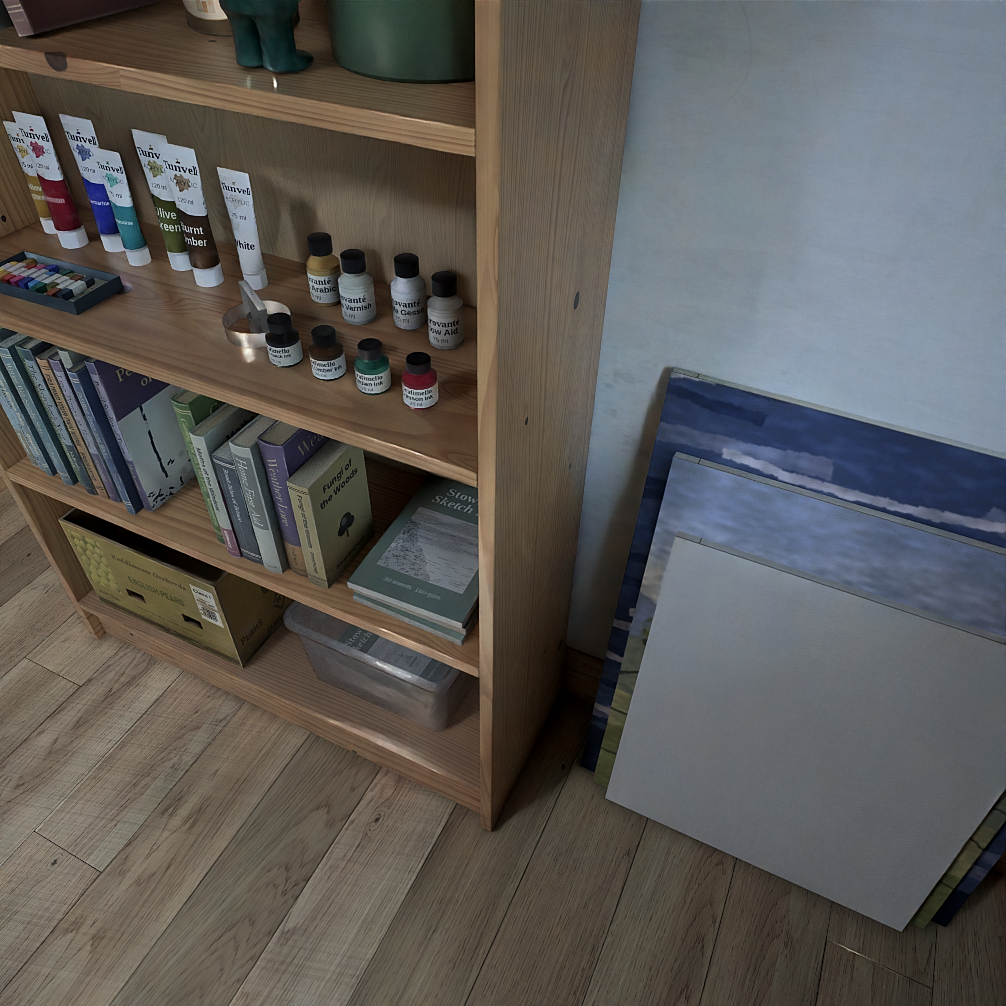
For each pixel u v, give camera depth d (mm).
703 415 961
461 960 1151
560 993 1122
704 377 946
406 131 571
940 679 957
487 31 502
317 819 1304
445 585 1029
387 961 1149
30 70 697
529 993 1122
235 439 964
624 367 998
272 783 1349
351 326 965
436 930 1181
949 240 747
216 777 1355
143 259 1070
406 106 581
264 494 1005
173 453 1194
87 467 1171
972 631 916
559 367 836
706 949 1167
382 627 1037
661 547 1061
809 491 947
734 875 1246
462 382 879
